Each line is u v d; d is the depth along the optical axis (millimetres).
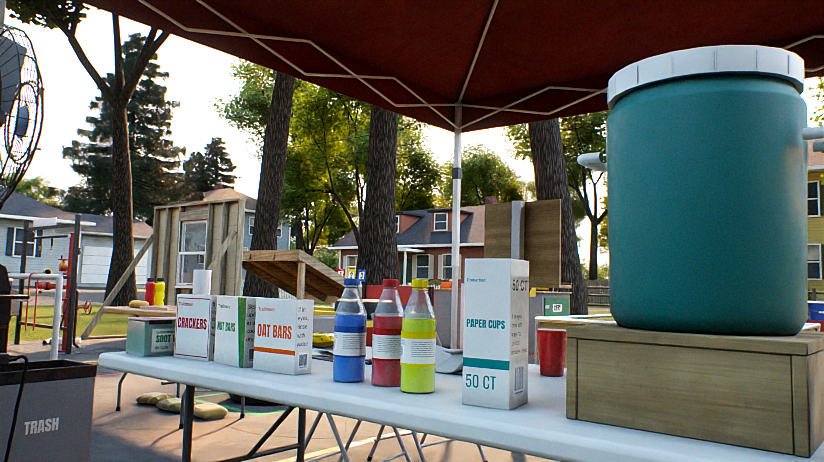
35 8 17222
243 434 4030
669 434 947
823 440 930
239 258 9576
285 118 14633
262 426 4265
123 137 18363
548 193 12320
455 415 1057
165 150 48689
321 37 3564
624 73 1068
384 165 15556
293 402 1293
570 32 3653
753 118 950
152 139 47081
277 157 14601
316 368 1586
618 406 996
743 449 874
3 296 3291
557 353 1546
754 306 933
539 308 9458
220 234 9996
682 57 986
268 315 1521
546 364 1552
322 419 4530
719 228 945
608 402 1006
